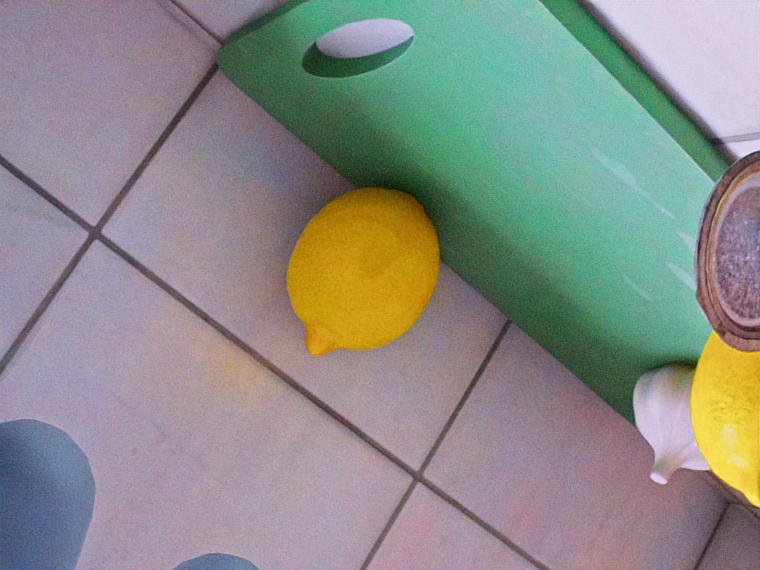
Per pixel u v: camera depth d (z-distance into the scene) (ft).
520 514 1.945
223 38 1.615
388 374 1.816
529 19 1.098
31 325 1.540
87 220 1.578
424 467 1.850
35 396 1.543
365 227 1.542
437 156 1.485
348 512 1.782
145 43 1.617
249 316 1.700
